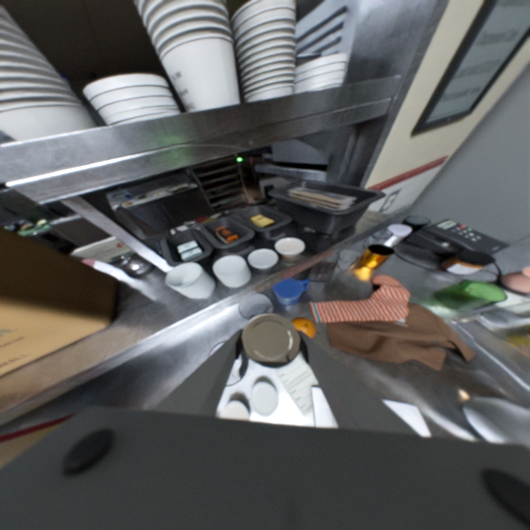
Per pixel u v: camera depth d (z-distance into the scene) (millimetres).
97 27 1614
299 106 222
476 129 517
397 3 226
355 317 430
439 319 389
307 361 103
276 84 226
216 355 91
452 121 420
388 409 53
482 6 235
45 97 150
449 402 298
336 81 254
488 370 322
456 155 581
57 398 415
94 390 415
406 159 448
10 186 153
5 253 216
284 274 335
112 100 168
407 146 405
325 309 471
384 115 307
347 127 347
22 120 150
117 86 160
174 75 192
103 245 763
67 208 2086
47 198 170
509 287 426
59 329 239
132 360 459
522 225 561
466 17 239
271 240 412
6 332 203
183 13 151
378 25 250
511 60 337
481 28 249
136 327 277
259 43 196
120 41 1883
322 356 89
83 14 1441
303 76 253
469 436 266
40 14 1355
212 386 65
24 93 142
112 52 2048
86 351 258
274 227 354
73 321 239
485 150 527
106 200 320
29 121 152
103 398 398
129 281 380
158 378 412
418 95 303
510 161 504
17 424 386
